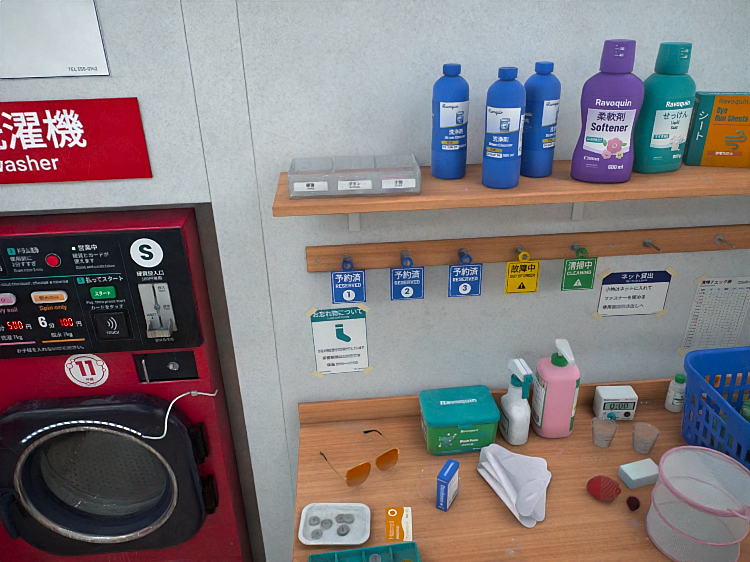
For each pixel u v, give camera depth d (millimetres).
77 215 1315
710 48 1193
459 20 1132
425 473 1343
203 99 1159
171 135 1184
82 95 1138
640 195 1084
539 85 1082
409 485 1311
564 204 1318
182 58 1123
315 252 1305
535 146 1128
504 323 1444
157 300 1292
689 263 1411
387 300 1390
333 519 1229
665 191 1084
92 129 1162
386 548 1148
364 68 1157
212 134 1190
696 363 1378
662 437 1431
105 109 1147
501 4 1125
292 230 1294
